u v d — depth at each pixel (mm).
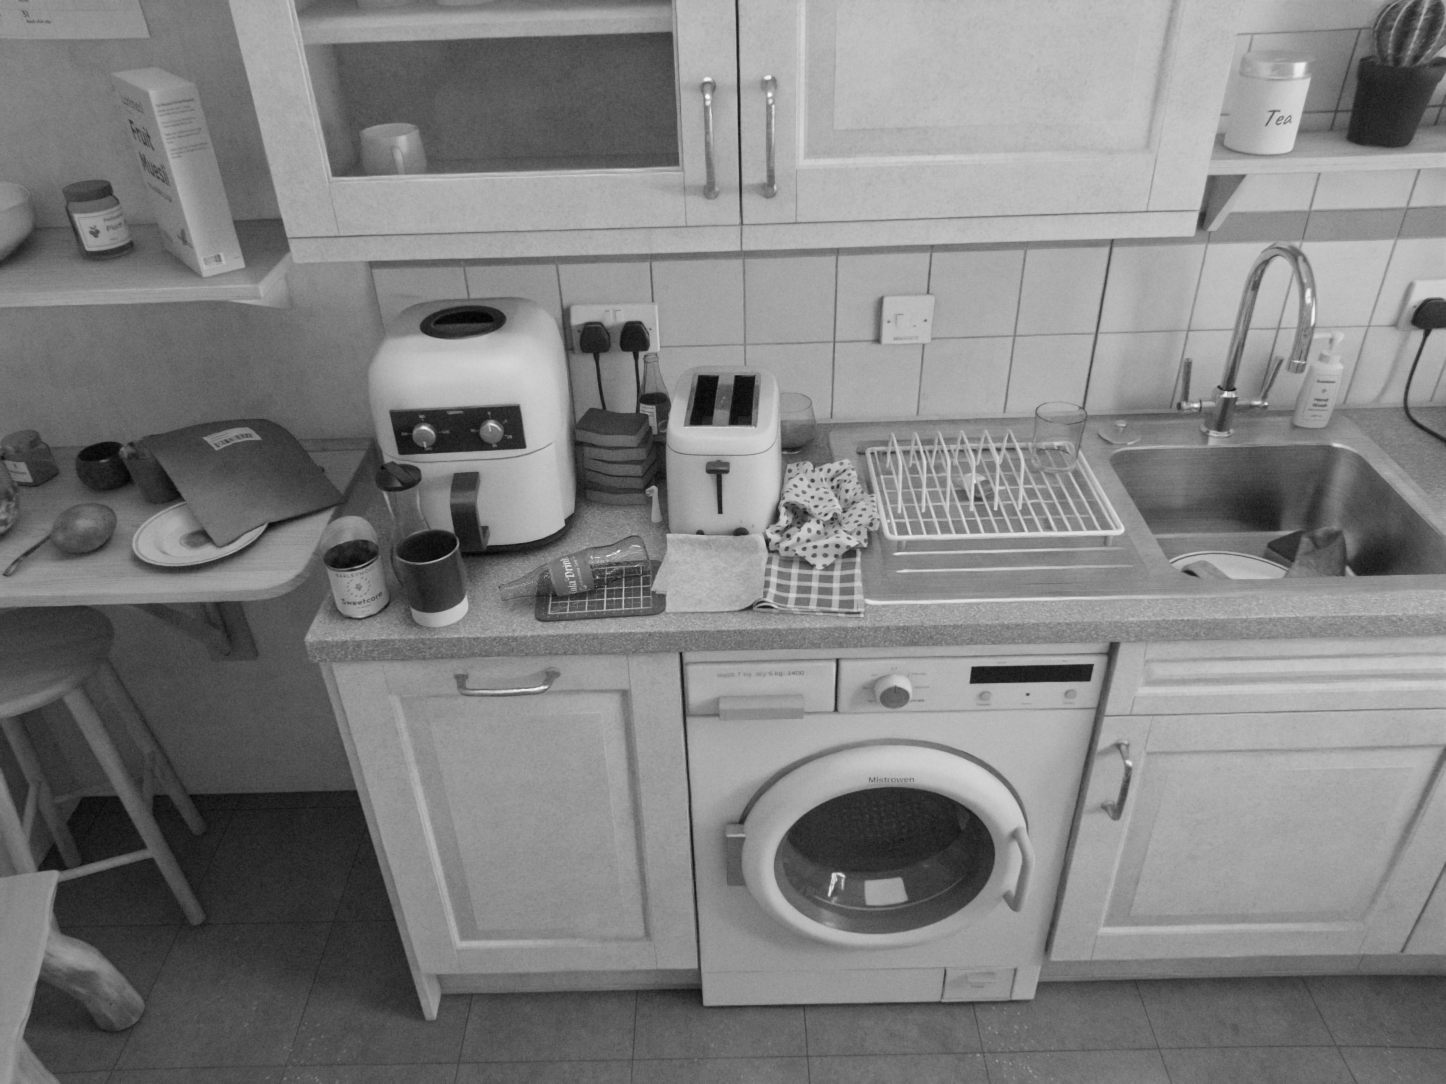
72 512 1683
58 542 1673
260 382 1944
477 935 1886
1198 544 1922
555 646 1509
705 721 1626
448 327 1592
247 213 1777
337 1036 2011
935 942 1915
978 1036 1973
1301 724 1610
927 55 1348
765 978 1975
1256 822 1727
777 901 1783
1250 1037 1955
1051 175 1429
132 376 1937
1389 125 1587
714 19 1324
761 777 1691
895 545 1653
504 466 1561
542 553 1657
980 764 1687
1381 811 1714
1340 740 1628
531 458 1569
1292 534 1882
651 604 1538
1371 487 1796
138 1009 2037
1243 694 1577
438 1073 1947
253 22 1324
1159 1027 1976
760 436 1550
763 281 1833
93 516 1694
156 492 1814
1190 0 1312
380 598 1540
